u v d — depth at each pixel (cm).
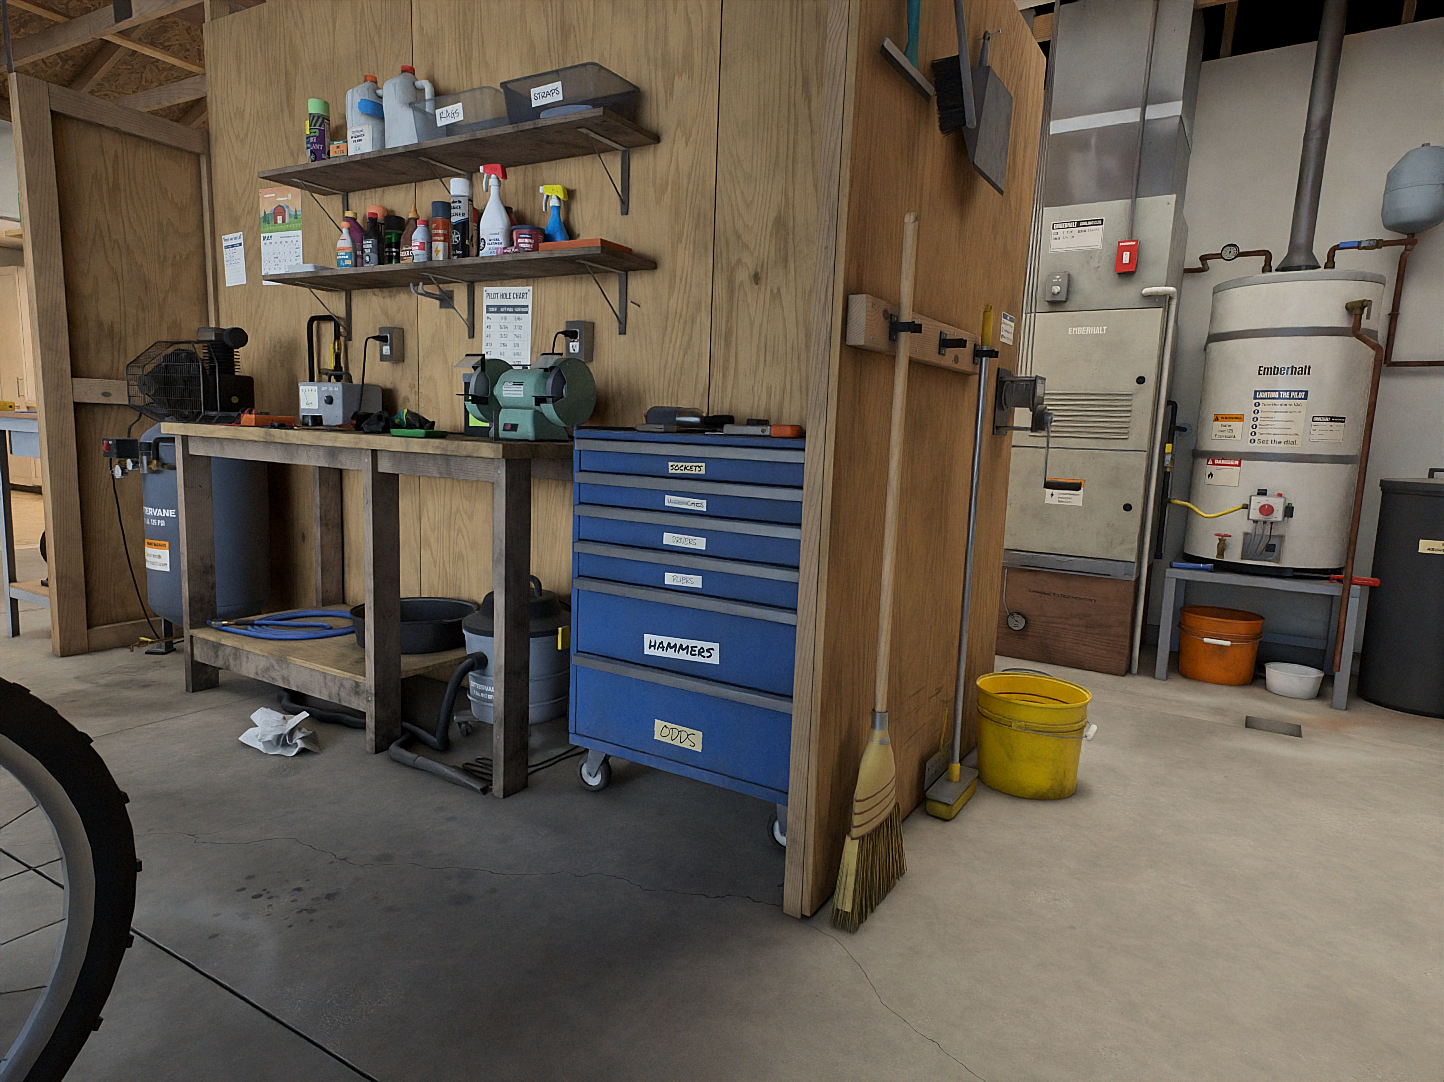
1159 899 186.5
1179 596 403.2
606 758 228.3
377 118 286.1
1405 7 355.6
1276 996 156.4
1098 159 354.8
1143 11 342.7
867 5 152.4
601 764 224.9
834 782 175.4
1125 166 350.0
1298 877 199.3
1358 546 372.8
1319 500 331.9
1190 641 359.9
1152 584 414.5
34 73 528.2
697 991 149.8
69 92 319.1
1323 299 323.0
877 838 178.2
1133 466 352.0
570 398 231.8
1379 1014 153.5
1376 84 357.5
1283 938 174.6
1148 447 350.6
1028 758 232.3
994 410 249.7
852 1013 145.9
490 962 155.8
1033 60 245.3
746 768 196.1
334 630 293.2
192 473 289.0
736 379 240.3
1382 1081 137.7
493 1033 138.3
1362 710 327.9
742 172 233.6
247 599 331.2
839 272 155.9
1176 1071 136.8
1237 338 340.7
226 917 167.5
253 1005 144.6
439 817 210.4
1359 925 181.0
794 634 186.5
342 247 295.7
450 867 187.5
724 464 191.9
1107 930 173.8
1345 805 240.5
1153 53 342.0
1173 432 350.2
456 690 241.0
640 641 208.8
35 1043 95.0
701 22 236.1
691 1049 136.2
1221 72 383.5
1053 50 237.0
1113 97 350.3
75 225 327.0
